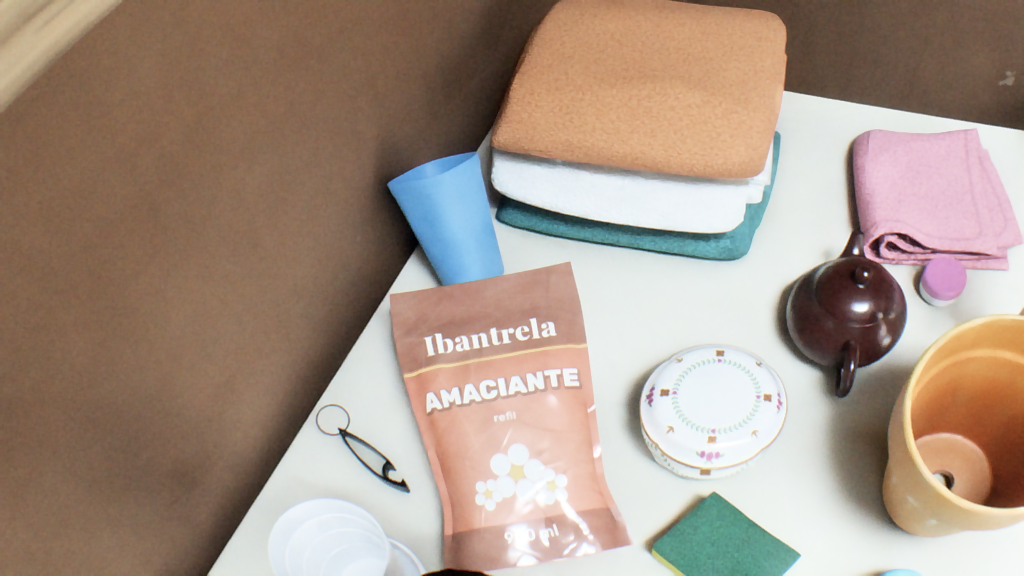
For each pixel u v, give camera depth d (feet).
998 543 1.178
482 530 1.284
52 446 0.934
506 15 2.588
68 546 0.920
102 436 1.054
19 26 0.341
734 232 1.988
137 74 1.141
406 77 2.018
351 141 1.806
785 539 1.323
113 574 1.018
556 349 1.597
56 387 0.962
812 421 1.569
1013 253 1.871
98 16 0.398
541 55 2.152
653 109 1.933
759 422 1.424
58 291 0.985
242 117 1.416
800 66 3.947
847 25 3.709
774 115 1.949
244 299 1.464
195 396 1.314
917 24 3.552
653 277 1.981
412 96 2.064
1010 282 1.793
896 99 3.830
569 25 2.262
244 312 1.466
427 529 1.407
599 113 1.953
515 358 1.574
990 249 1.825
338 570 1.272
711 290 1.929
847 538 1.295
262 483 1.538
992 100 3.600
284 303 1.604
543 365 1.557
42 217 0.957
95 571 0.972
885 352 1.599
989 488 1.280
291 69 1.549
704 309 1.881
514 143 1.985
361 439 1.565
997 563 1.135
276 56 1.496
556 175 2.030
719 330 1.823
